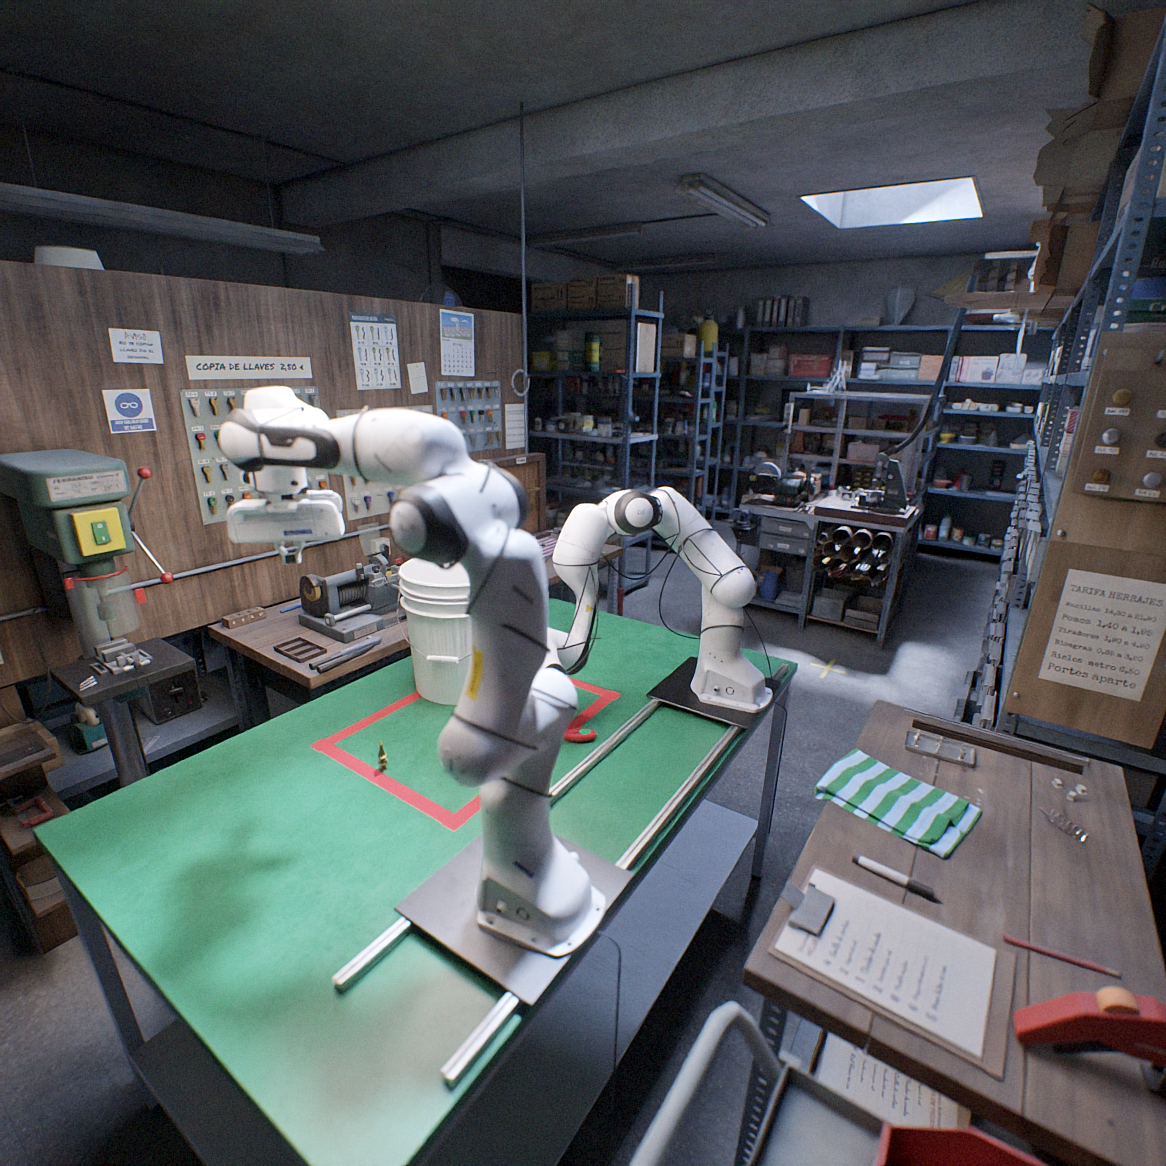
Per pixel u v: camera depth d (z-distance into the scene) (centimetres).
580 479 493.4
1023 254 468.1
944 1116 128.9
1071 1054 78.5
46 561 157.9
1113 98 155.1
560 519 503.9
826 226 492.2
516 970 90.2
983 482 620.5
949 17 189.9
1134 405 121.8
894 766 139.0
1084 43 173.9
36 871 173.7
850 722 322.6
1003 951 93.1
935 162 333.6
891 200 469.9
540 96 265.1
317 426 89.1
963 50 190.2
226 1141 122.0
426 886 104.8
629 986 157.6
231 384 197.8
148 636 192.2
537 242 546.4
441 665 162.6
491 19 204.6
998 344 583.1
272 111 281.0
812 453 488.6
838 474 518.3
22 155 295.8
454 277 714.1
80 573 145.4
